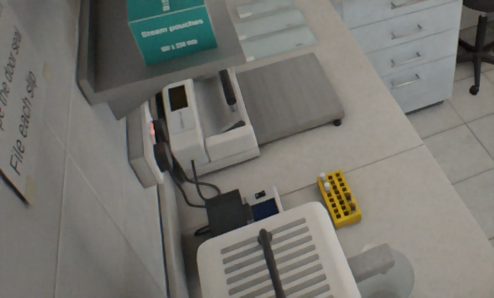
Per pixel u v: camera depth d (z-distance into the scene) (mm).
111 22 866
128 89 743
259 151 1220
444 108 2570
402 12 2001
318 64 1415
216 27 848
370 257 712
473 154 2330
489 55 2717
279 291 573
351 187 1132
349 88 1392
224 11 886
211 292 613
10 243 403
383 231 1044
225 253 652
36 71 554
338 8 1855
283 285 617
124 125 914
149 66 770
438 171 1162
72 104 658
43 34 627
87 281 535
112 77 751
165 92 1218
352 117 1304
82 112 690
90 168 654
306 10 1704
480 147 2362
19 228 425
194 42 780
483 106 2576
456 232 1039
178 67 766
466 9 3013
